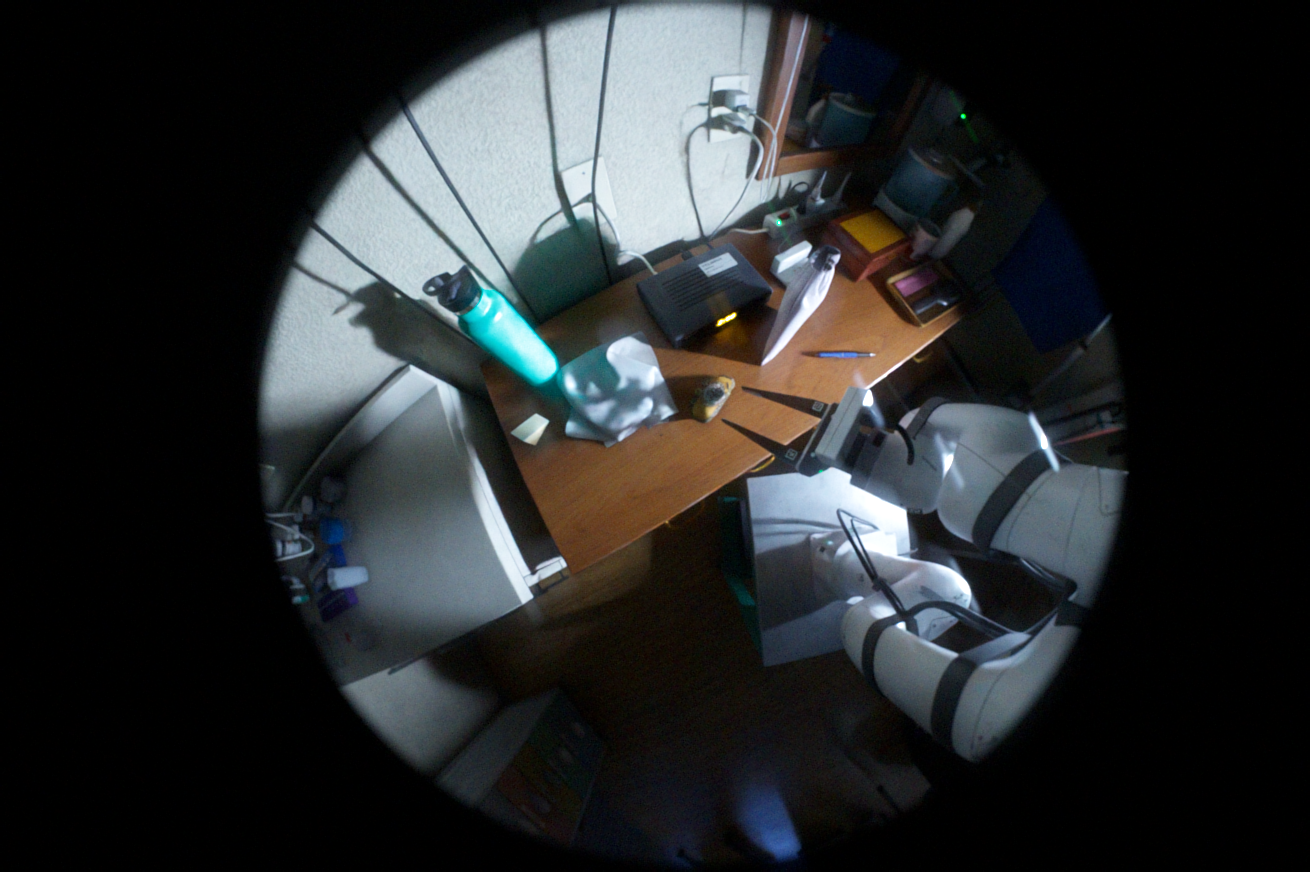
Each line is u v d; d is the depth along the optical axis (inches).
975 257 38.74
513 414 19.05
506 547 16.75
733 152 15.75
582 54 6.61
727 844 30.55
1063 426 26.32
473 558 15.45
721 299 19.22
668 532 49.84
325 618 12.30
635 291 21.19
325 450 13.86
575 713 38.92
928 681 5.10
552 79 7.19
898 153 20.90
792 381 19.78
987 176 26.69
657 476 18.32
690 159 15.05
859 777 37.48
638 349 19.76
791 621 18.84
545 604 46.59
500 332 12.92
